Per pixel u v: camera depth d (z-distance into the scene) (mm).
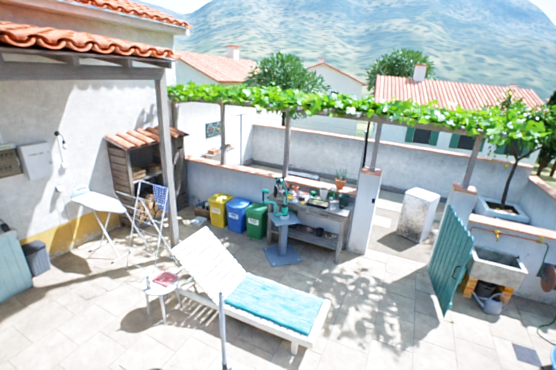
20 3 2839
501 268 3378
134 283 3628
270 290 3212
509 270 3344
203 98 4526
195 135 6300
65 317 3016
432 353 2893
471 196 3640
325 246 4311
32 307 3096
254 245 4683
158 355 2703
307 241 4421
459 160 6444
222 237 4854
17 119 3234
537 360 2821
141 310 3218
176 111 5500
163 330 2987
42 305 3139
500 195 6291
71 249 4183
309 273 4087
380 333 3126
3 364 2446
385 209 6311
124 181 4477
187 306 3341
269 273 4036
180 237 4751
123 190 4566
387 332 3142
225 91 4685
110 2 3744
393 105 3573
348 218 4467
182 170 5483
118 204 3831
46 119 3526
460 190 3659
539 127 2716
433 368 2728
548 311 3512
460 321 3324
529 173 5909
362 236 4506
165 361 2650
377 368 2716
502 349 2952
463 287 3782
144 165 5160
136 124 4828
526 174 5939
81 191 4044
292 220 4161
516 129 2942
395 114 3484
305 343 2668
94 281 3593
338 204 4317
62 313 3063
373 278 4046
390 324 3254
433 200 4747
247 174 5103
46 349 2635
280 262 4273
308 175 5260
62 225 3991
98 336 2835
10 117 3166
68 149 3864
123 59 2698
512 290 3449
